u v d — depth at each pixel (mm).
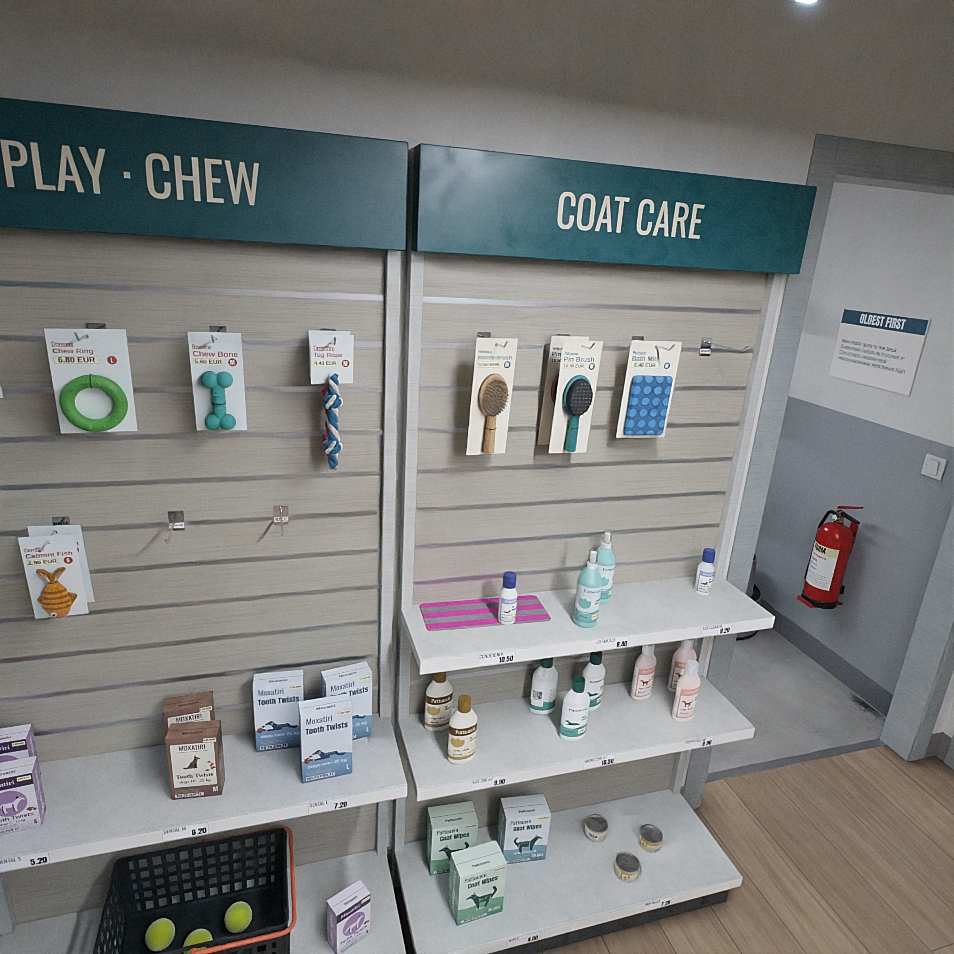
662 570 1895
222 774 1485
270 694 1561
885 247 2774
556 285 1528
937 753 2631
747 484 1906
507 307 1511
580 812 2089
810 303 3168
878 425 2838
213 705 1542
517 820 1850
